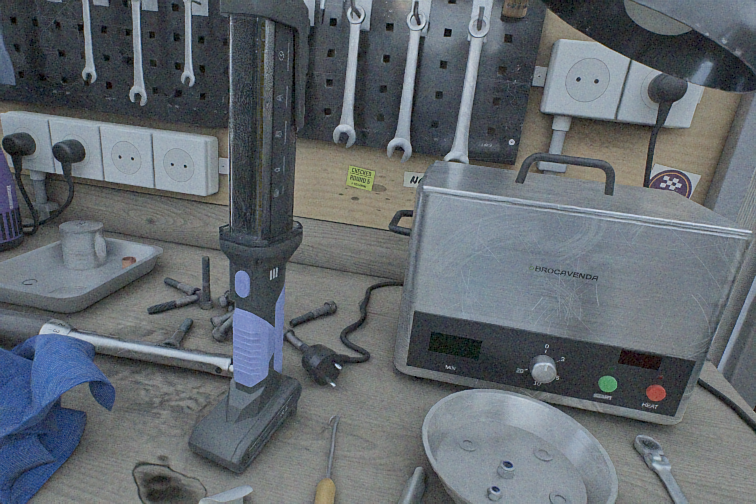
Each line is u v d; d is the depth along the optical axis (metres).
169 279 0.660
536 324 0.453
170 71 0.697
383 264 0.756
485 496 0.360
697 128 0.612
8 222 0.703
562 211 0.416
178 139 0.704
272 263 0.351
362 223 0.738
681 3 0.214
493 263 0.441
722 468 0.432
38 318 0.487
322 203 0.740
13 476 0.333
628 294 0.427
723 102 0.597
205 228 0.794
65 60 0.721
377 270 0.761
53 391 0.325
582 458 0.396
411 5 0.610
